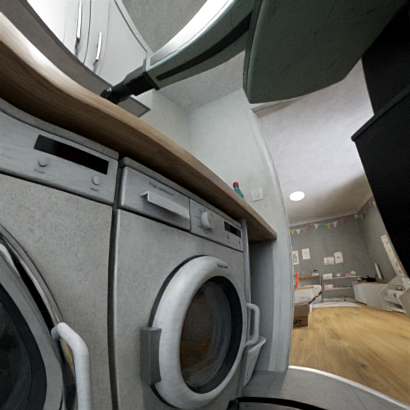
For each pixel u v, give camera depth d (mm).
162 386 345
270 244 1165
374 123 317
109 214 359
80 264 305
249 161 1357
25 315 192
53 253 274
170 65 462
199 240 563
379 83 330
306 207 4057
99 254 333
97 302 315
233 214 798
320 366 919
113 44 759
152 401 351
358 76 1358
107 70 704
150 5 996
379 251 3153
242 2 358
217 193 627
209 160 1618
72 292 287
